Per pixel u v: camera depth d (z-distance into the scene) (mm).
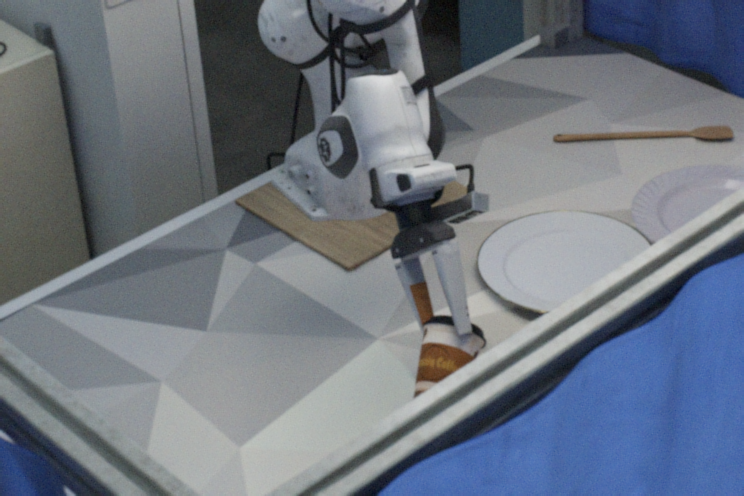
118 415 2316
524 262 2564
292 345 2430
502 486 1198
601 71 3086
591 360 1242
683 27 3041
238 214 2738
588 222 2630
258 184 2820
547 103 2995
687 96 2989
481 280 2542
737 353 1380
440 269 2165
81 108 2936
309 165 2699
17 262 2997
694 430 1396
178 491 1134
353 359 2394
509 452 1188
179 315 2508
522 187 2760
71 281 2605
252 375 2375
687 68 3388
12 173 2926
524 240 2609
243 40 4820
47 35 2911
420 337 2429
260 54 4739
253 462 2217
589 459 1286
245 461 2220
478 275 2554
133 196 2913
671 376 1322
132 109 2849
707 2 2990
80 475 1170
